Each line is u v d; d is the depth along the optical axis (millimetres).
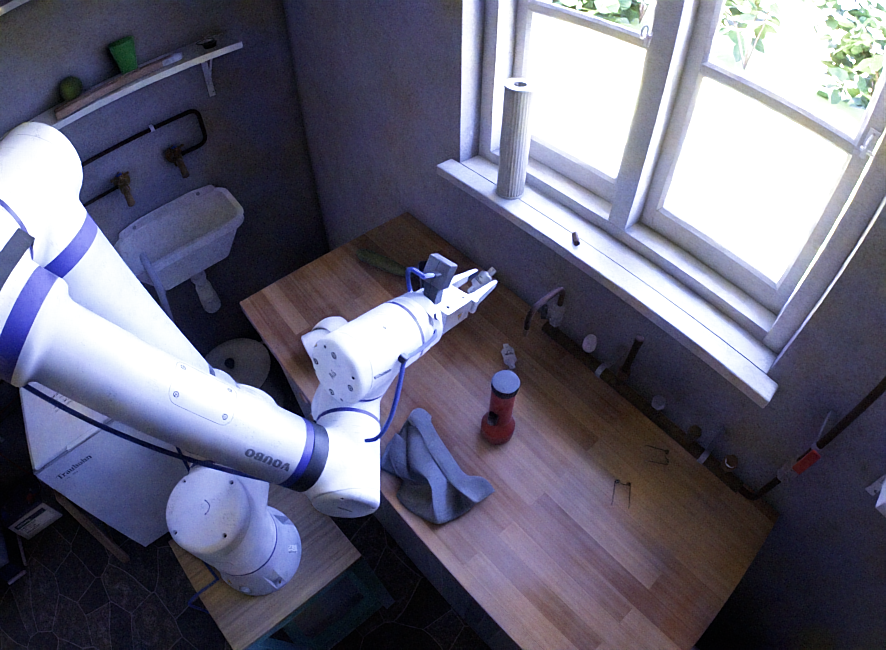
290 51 1468
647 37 655
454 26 868
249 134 1569
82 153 1171
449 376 1052
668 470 903
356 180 1590
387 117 1238
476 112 1036
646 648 684
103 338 426
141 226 1460
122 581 1458
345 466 631
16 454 1498
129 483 1311
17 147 386
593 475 902
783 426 737
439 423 979
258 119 1556
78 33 945
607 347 1037
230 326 2041
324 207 1964
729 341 768
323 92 1443
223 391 530
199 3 1148
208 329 1960
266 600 864
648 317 828
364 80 1225
